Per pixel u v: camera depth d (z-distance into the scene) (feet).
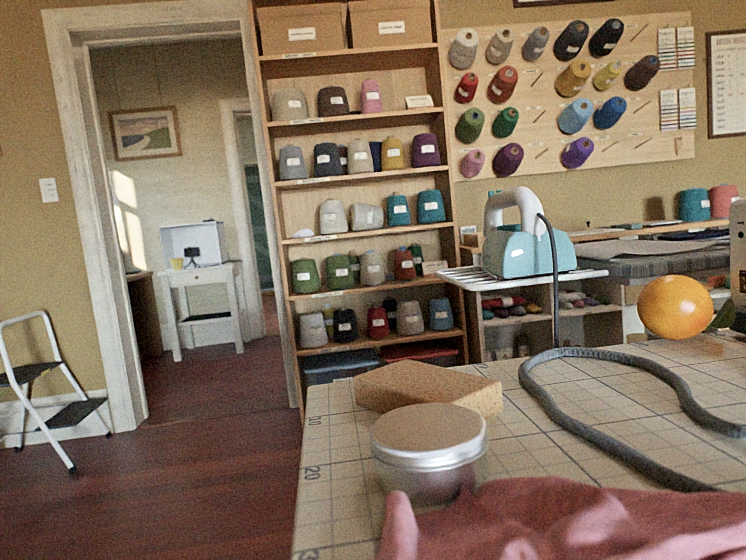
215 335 14.830
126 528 5.699
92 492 6.624
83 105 8.173
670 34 8.733
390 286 7.824
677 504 0.916
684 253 2.569
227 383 10.820
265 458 7.076
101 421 8.434
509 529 0.883
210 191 14.421
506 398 1.575
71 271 8.350
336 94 7.666
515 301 8.031
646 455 1.150
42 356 8.455
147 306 14.066
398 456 1.046
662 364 1.731
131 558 5.145
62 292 8.373
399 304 8.069
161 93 14.002
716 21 8.965
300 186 7.996
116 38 8.401
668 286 1.915
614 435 1.260
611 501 0.836
